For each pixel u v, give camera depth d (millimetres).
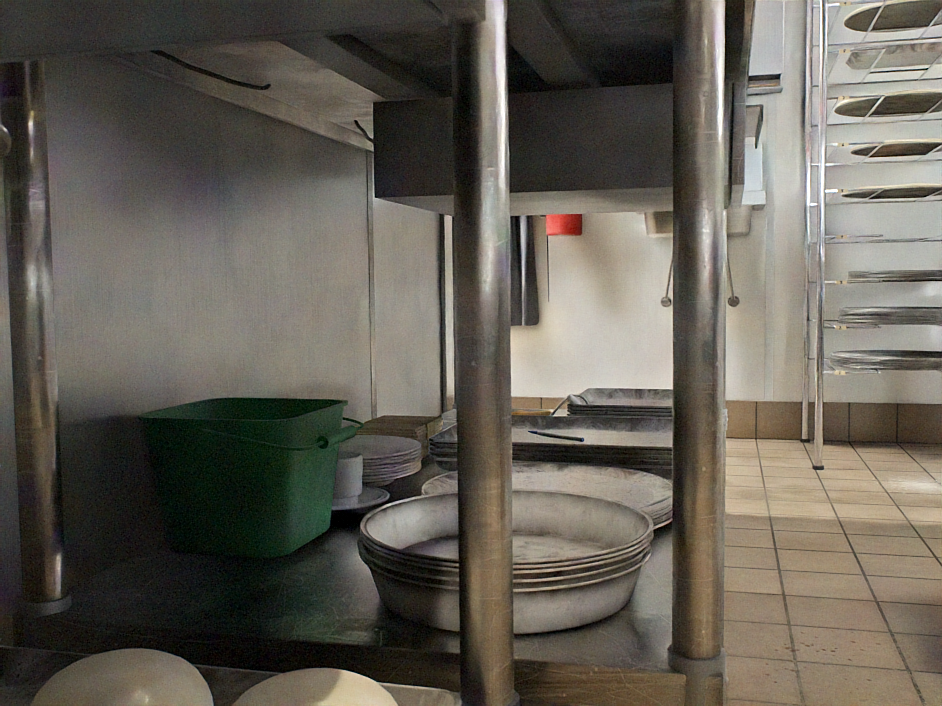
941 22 3037
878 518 2308
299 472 1153
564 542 1092
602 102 1357
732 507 2438
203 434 1128
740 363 3492
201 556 1157
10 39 545
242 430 1114
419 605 903
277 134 1593
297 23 520
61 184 1078
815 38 3350
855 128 3338
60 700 630
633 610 948
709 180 766
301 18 510
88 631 939
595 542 1090
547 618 882
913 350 3219
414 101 1426
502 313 691
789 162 3401
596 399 2335
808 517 2326
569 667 819
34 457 947
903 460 3041
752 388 3487
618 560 907
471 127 677
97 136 1139
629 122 1349
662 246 3532
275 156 1586
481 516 696
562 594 877
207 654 907
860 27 3085
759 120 1429
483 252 682
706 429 780
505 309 693
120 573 1092
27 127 927
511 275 3612
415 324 2303
